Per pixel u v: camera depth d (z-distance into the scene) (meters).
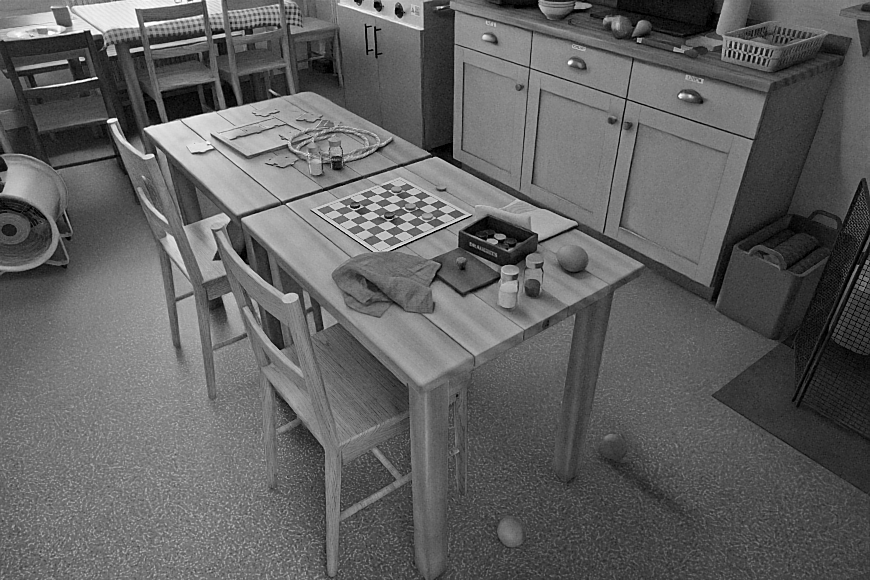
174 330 2.330
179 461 1.929
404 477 1.632
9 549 1.692
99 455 1.950
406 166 1.895
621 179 2.650
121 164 3.632
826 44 2.280
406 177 1.833
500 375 2.231
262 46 4.966
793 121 2.264
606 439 1.896
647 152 2.510
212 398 2.144
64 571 1.640
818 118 2.386
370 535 1.720
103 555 1.676
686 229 2.492
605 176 2.712
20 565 1.655
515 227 1.509
